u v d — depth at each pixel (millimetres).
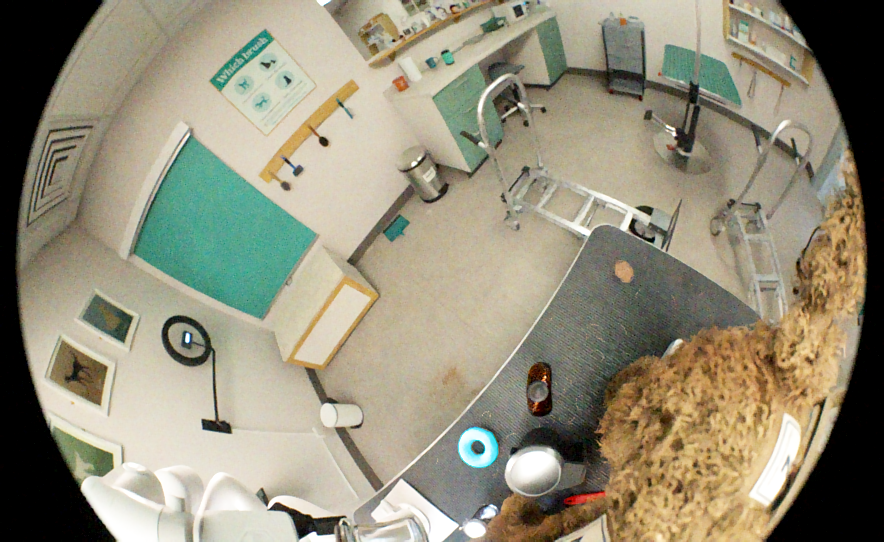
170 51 395
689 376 105
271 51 917
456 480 422
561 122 1929
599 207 1413
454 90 1453
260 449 793
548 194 1331
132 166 552
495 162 1109
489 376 1279
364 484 1071
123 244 605
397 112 1813
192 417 585
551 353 484
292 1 767
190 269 1136
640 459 106
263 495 471
